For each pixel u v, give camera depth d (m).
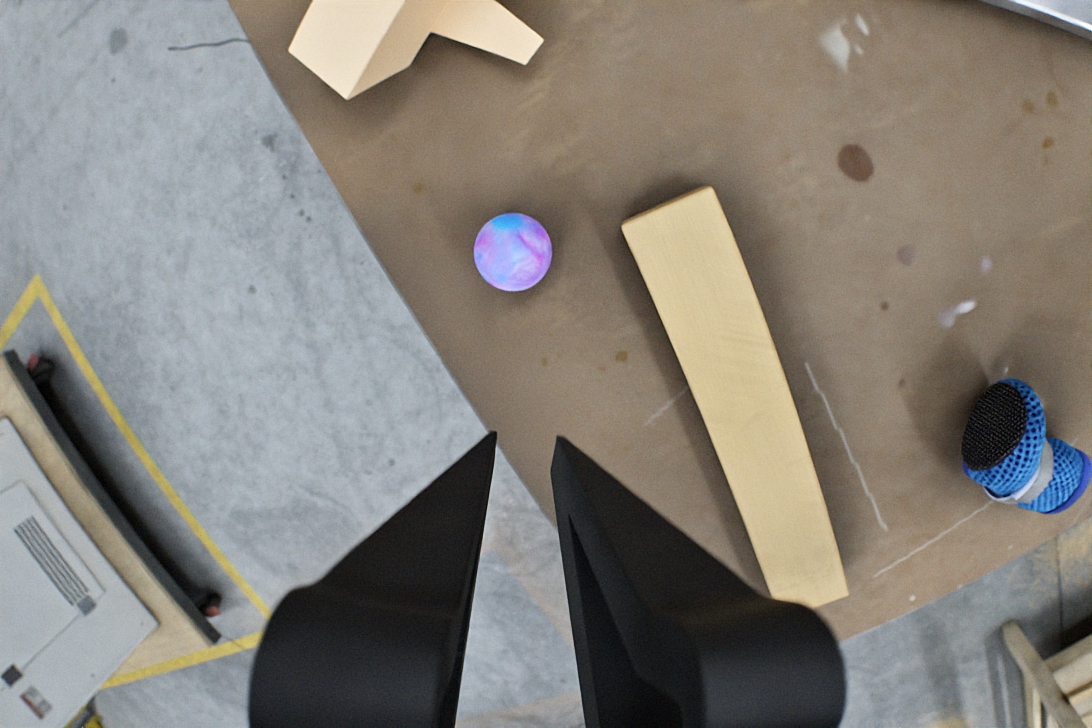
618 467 0.307
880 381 0.273
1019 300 0.248
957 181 0.235
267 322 1.198
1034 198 0.230
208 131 1.065
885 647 1.306
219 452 1.345
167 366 1.279
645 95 0.243
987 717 1.377
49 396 1.389
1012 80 0.213
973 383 0.266
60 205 1.169
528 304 0.283
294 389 1.247
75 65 1.038
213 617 1.592
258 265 1.155
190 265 1.176
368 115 0.260
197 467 1.375
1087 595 1.188
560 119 0.251
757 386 0.261
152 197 1.131
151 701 1.904
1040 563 1.170
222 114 1.049
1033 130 0.219
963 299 0.253
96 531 1.306
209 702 1.801
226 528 1.435
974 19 0.207
